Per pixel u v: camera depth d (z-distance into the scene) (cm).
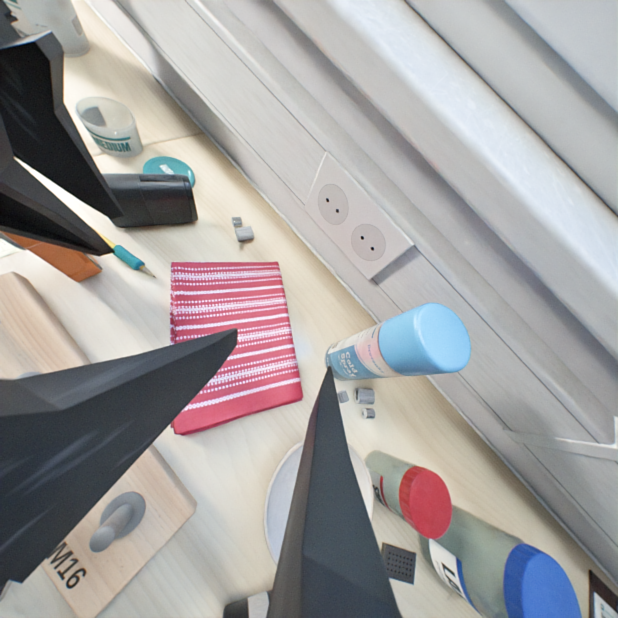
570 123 19.5
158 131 39.0
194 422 24.5
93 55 39.9
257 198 41.3
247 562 23.6
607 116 18.1
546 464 28.7
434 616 27.6
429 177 22.2
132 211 28.0
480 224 21.6
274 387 28.8
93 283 27.7
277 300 33.9
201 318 29.5
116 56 41.7
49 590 18.8
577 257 15.1
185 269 30.2
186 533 22.8
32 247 19.9
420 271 24.7
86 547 18.8
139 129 37.8
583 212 17.7
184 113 42.5
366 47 16.1
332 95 23.8
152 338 27.7
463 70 20.3
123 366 5.9
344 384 34.3
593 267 14.9
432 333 17.7
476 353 26.0
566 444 24.8
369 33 15.7
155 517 20.8
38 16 33.2
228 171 41.2
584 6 15.2
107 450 5.9
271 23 23.8
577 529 37.7
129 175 26.2
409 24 19.6
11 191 8.4
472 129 15.7
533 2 16.3
